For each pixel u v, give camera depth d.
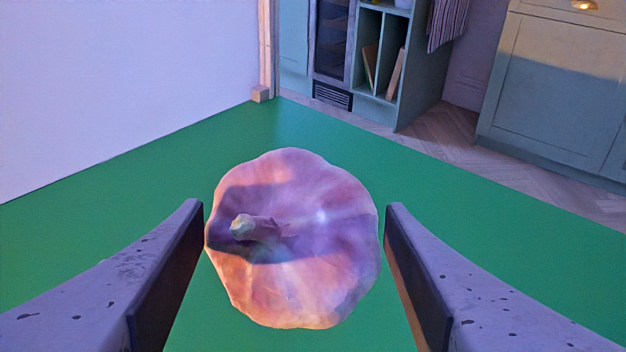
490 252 0.622
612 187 2.158
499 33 2.566
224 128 0.869
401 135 2.534
